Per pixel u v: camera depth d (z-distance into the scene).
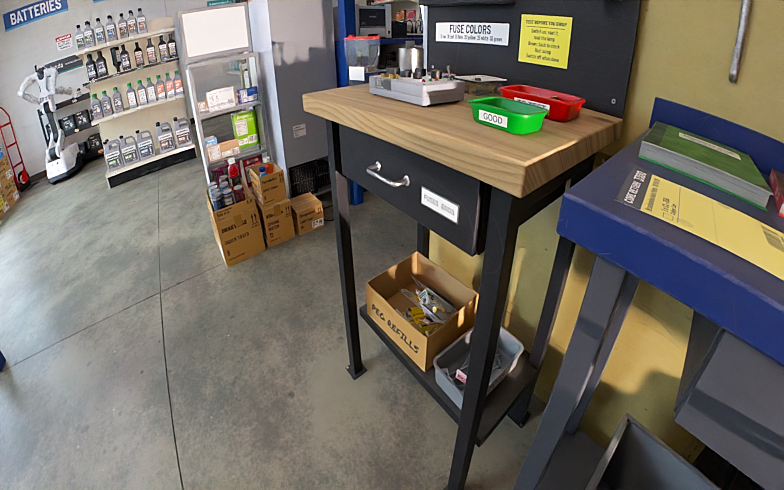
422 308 1.120
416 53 0.904
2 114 3.256
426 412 1.133
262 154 2.486
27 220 2.636
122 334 1.391
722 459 0.814
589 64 0.656
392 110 0.602
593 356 0.361
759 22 0.359
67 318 1.450
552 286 0.835
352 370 1.275
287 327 1.477
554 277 0.823
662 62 0.543
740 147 0.435
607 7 0.580
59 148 3.545
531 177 0.383
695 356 0.283
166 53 3.149
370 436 1.063
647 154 0.396
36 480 0.753
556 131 0.494
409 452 1.016
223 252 1.809
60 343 1.296
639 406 0.778
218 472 0.931
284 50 1.917
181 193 2.849
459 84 0.649
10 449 0.801
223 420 1.085
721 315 0.195
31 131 3.706
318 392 1.203
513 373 0.952
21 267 1.867
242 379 1.237
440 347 0.991
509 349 0.991
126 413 1.053
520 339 1.121
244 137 2.292
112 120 3.222
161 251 2.021
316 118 2.238
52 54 3.606
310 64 2.067
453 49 0.975
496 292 0.523
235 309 1.570
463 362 0.992
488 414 0.849
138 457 0.925
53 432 0.917
